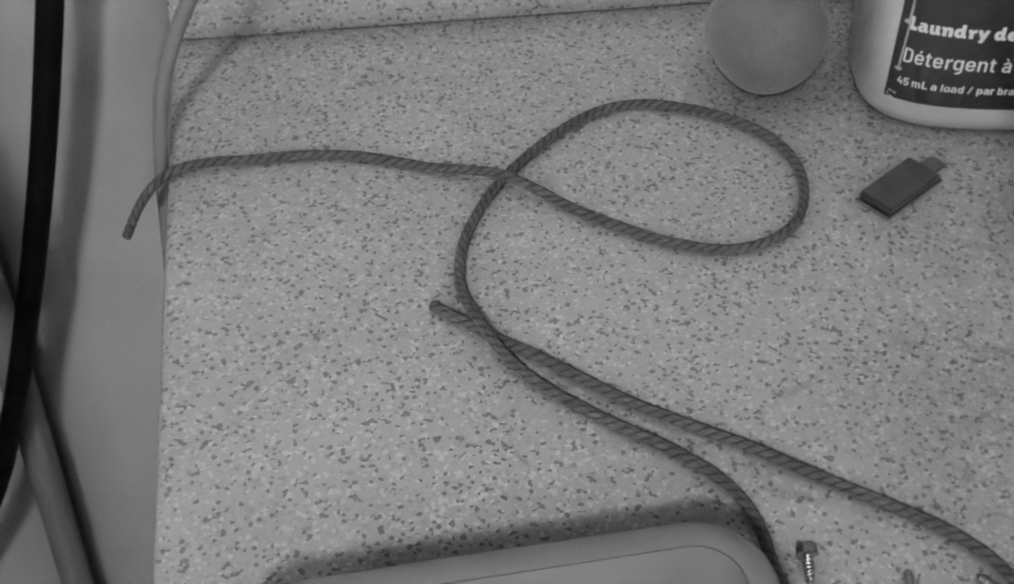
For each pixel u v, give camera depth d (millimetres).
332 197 801
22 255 941
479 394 702
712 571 572
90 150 968
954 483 667
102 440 1160
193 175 813
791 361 719
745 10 822
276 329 731
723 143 836
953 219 792
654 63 889
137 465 1186
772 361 719
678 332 732
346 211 793
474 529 647
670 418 685
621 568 568
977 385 709
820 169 821
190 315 737
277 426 687
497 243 776
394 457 675
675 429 688
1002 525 651
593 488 663
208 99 860
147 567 1278
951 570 634
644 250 773
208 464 671
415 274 759
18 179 976
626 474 669
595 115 848
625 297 749
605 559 564
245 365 714
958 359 720
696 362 718
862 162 825
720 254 770
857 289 754
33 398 1070
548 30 912
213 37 901
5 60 913
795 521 651
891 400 701
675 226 786
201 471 668
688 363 717
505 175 799
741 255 771
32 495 1193
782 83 837
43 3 817
